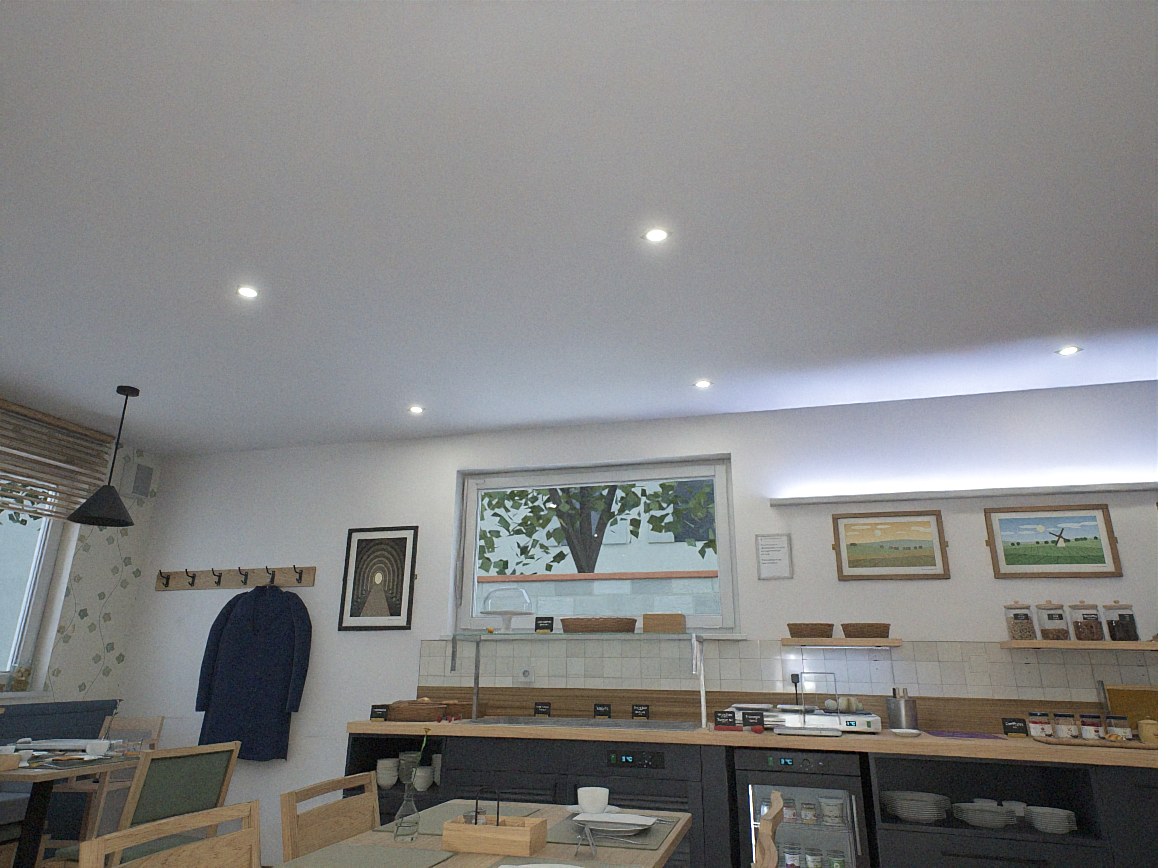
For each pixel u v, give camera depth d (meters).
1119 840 2.685
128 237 2.568
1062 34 1.735
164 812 3.100
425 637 4.308
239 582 4.726
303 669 4.379
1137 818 2.690
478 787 3.325
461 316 3.091
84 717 4.533
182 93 1.929
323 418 4.368
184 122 2.029
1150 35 1.743
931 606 3.656
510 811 2.143
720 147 2.089
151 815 3.050
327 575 4.596
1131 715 3.269
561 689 3.996
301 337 3.308
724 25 1.704
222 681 4.443
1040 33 1.732
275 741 4.277
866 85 1.874
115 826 4.489
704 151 2.105
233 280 2.834
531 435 4.498
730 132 2.032
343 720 4.297
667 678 3.882
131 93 1.934
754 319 3.092
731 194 2.291
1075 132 2.038
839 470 3.955
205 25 1.728
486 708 3.980
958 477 3.791
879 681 3.617
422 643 4.297
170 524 5.022
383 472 4.701
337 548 4.632
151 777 3.036
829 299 2.924
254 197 2.337
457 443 4.619
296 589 4.625
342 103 1.947
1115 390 3.719
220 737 4.341
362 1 1.657
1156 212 2.385
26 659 4.320
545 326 3.172
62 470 4.402
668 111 1.958
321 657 4.448
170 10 1.693
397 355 3.482
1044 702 3.411
